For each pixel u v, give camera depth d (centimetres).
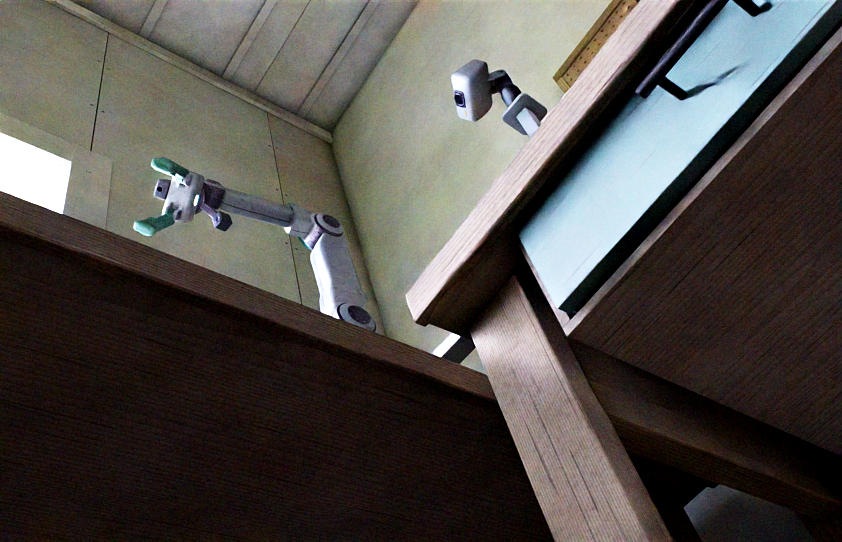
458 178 233.2
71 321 84.8
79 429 93.9
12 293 81.3
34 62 232.1
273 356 93.8
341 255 164.1
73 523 103.0
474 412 107.2
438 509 118.0
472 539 124.4
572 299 79.8
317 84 308.6
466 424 108.2
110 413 93.5
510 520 123.6
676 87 75.3
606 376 94.5
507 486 118.4
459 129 242.4
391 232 253.7
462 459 112.4
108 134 226.9
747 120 71.6
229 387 95.1
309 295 226.6
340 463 107.3
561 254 82.4
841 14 67.2
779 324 86.4
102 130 226.6
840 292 85.5
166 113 256.2
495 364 90.9
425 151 254.4
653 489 127.1
